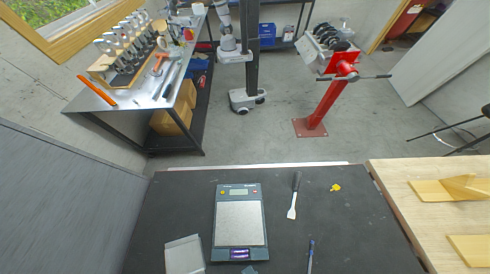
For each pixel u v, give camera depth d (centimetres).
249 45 138.0
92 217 40.9
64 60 95.4
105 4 134.8
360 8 276.3
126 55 112.6
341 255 45.9
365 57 289.1
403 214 51.7
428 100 200.6
